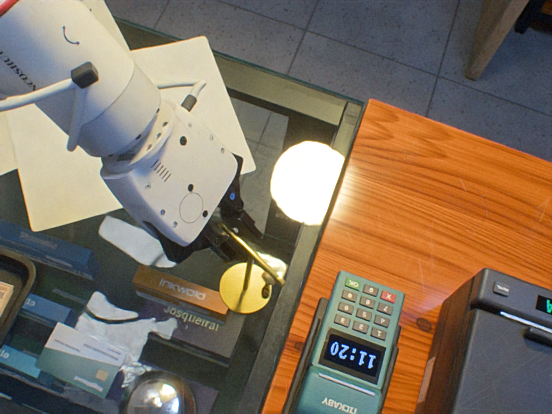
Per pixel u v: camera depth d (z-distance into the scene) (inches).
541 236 32.15
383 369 26.91
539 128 79.95
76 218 30.23
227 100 33.59
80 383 27.26
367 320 27.90
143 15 81.19
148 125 20.30
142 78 19.92
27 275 28.68
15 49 17.14
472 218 32.20
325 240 30.99
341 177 33.46
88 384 27.28
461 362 23.80
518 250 31.72
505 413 23.00
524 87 82.28
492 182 33.13
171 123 20.81
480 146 33.94
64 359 27.59
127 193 21.07
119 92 19.02
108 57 18.68
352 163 32.81
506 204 32.70
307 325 29.25
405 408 28.15
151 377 26.31
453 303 27.80
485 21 80.68
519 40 85.35
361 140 33.40
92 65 17.91
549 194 33.17
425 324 29.77
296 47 81.37
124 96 19.16
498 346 23.98
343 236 31.16
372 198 32.12
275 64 80.02
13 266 28.86
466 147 33.83
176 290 38.35
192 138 22.07
